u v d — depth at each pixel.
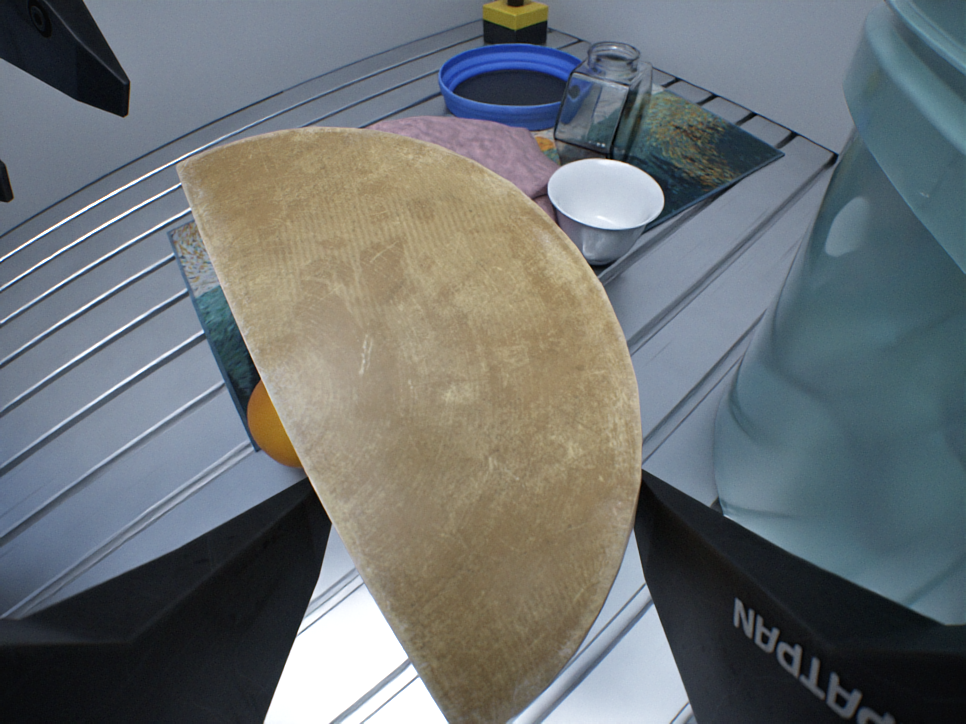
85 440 0.320
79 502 0.292
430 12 0.693
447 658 0.075
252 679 0.068
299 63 0.615
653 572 0.087
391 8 0.649
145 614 0.051
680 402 0.330
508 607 0.079
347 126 0.556
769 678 0.053
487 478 0.086
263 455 0.313
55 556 0.269
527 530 0.083
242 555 0.067
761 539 0.069
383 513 0.083
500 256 0.101
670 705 0.223
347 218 0.104
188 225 0.455
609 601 0.257
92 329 0.383
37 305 0.404
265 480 0.303
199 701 0.056
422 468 0.086
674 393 0.333
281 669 0.077
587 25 0.676
